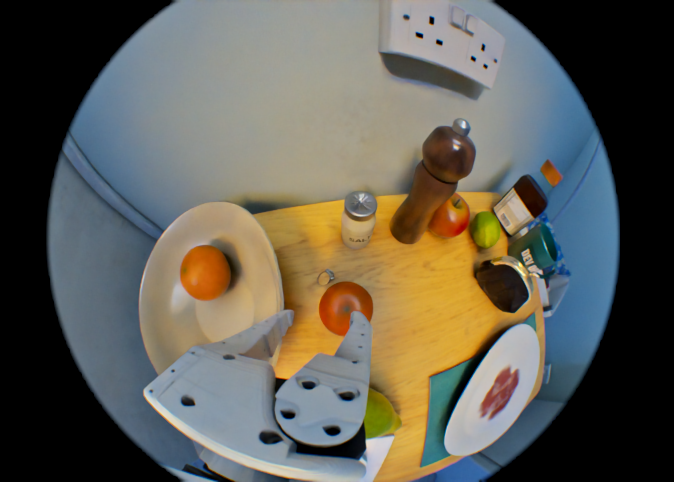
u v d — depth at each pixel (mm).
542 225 124
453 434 61
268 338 68
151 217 224
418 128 174
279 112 143
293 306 195
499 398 70
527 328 109
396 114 157
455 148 87
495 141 166
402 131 180
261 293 180
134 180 130
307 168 229
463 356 140
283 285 208
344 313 150
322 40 73
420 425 97
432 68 91
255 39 57
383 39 65
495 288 150
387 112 155
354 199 168
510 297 127
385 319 181
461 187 295
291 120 156
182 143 131
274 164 211
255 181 232
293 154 202
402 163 235
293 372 154
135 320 161
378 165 237
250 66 84
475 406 82
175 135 116
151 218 227
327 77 113
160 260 158
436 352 152
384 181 272
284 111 143
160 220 244
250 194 256
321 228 244
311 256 225
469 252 211
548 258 97
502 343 116
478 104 116
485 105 112
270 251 138
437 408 105
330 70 106
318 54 88
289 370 156
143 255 236
